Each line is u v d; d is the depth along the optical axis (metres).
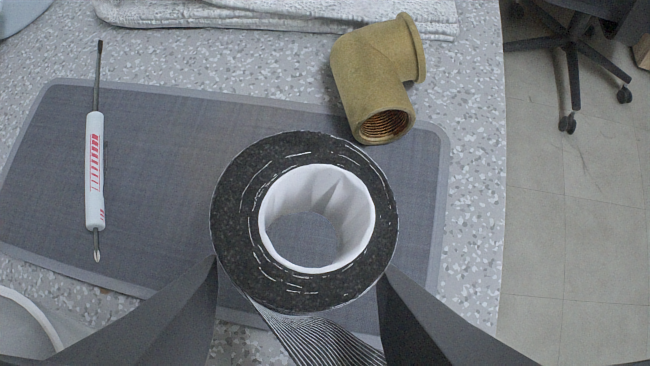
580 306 1.094
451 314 0.093
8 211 0.248
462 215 0.249
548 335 1.066
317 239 0.240
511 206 1.227
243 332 0.224
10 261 0.238
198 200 0.250
